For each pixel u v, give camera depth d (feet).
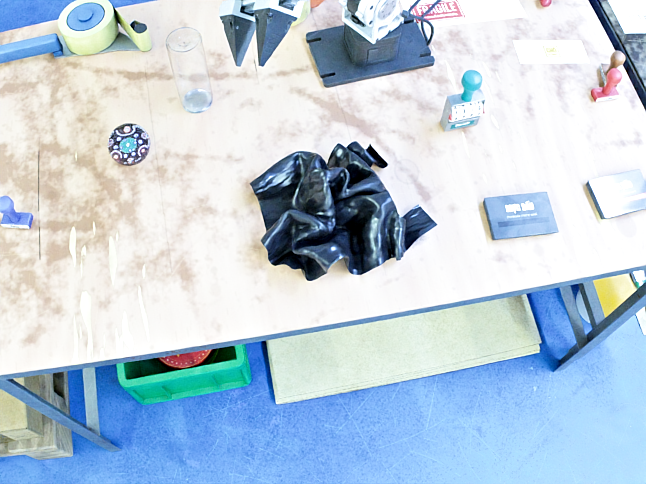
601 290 5.608
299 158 3.368
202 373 4.952
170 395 5.427
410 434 5.405
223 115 3.724
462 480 5.241
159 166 3.584
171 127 3.691
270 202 3.456
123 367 4.957
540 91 3.821
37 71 3.881
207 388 5.501
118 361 3.223
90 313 3.231
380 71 3.816
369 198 3.243
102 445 5.021
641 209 3.441
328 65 3.832
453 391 5.555
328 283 3.306
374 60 3.808
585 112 3.764
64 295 3.269
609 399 5.507
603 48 3.987
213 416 5.461
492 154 3.627
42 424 4.923
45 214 3.462
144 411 5.469
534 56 3.934
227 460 5.309
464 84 3.338
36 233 3.414
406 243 3.379
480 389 5.561
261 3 2.419
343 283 3.306
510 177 3.567
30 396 3.535
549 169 3.592
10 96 3.803
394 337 5.655
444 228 3.434
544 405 5.495
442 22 4.036
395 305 3.259
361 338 5.651
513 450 5.338
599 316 5.138
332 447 5.361
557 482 5.217
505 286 3.301
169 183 3.539
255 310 3.245
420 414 5.475
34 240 3.397
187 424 5.430
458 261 3.357
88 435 4.628
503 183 3.550
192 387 5.431
